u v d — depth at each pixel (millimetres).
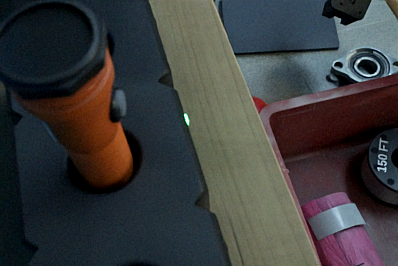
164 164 256
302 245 292
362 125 566
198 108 343
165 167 255
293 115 510
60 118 184
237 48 673
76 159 233
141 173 254
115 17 309
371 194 558
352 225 489
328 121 539
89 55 169
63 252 236
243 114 339
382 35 681
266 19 693
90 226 242
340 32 687
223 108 342
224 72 357
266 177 315
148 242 236
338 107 518
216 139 330
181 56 366
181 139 263
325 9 514
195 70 359
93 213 245
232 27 690
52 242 239
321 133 559
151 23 306
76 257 234
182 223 240
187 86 353
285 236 295
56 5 184
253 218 302
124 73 287
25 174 257
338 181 573
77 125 196
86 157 226
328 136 569
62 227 242
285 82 650
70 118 185
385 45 672
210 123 336
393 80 507
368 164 535
